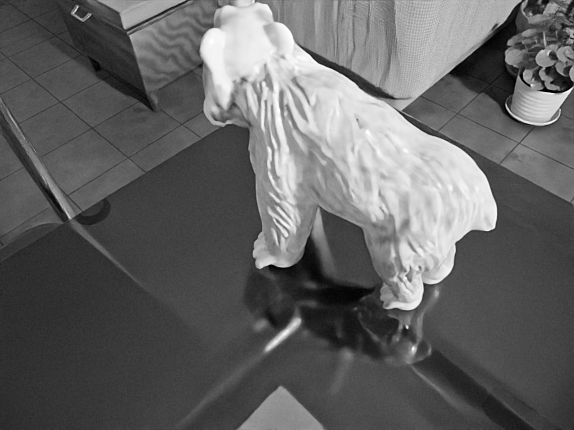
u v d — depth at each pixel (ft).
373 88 4.348
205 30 4.776
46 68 5.572
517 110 4.588
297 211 0.635
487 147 4.419
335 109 0.527
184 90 5.181
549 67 4.074
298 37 4.657
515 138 4.481
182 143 4.633
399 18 3.672
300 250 0.725
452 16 3.866
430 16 3.607
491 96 4.893
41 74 5.497
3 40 6.022
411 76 4.052
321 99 0.527
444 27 3.852
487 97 4.886
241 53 0.537
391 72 4.092
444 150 0.530
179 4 4.399
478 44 4.968
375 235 0.588
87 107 5.062
